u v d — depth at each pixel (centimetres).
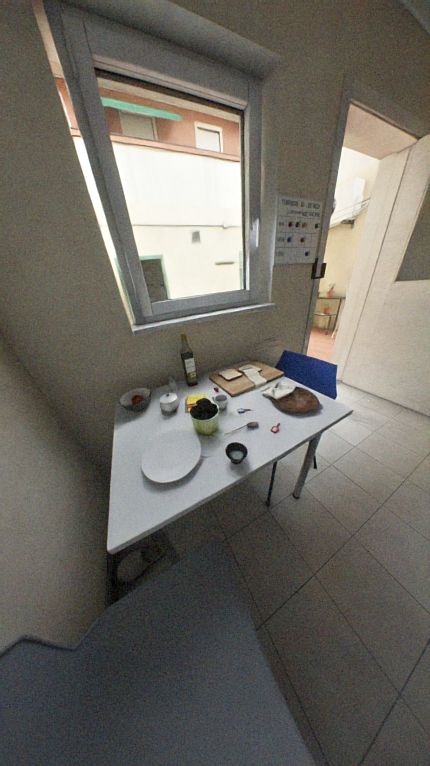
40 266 57.4
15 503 45.1
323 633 57.5
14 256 53.7
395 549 73.5
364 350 169.2
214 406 59.1
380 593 63.4
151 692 32.1
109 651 36.3
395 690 46.8
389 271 135.2
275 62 61.6
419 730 41.7
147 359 88.4
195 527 92.3
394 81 81.4
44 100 43.7
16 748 23.3
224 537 86.7
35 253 55.6
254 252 95.0
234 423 63.2
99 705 31.0
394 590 63.5
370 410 154.0
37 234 54.0
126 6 44.7
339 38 64.7
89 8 44.1
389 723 43.0
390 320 143.8
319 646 55.3
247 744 26.7
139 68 51.6
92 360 77.3
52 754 25.5
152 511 39.5
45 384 72.8
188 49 55.1
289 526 87.2
